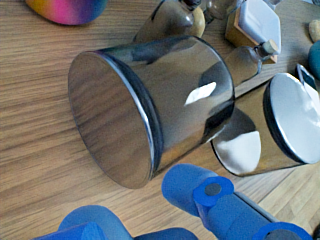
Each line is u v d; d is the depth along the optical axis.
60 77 0.212
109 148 0.171
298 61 0.519
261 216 0.072
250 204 0.078
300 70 0.461
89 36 0.243
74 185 0.189
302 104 0.250
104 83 0.143
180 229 0.077
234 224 0.072
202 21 0.282
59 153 0.191
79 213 0.065
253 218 0.071
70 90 0.185
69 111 0.207
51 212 0.172
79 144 0.202
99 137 0.176
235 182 0.285
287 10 0.607
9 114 0.178
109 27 0.261
